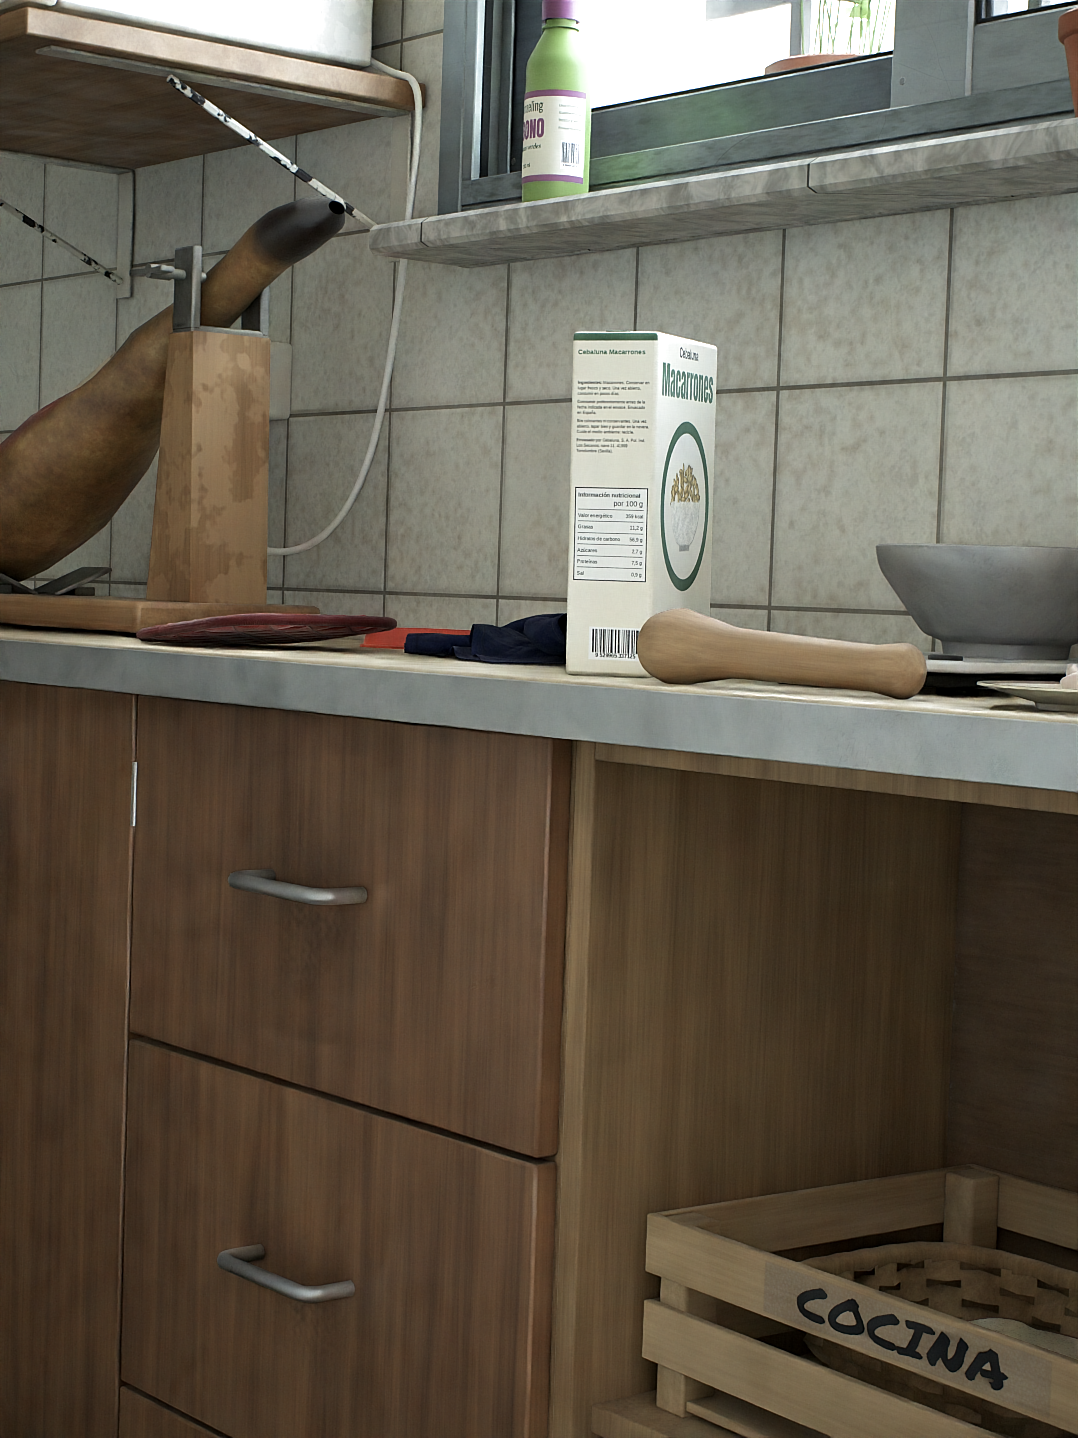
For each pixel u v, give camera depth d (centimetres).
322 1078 155.9
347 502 203.8
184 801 168.3
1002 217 156.3
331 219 185.4
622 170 182.0
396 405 205.5
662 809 141.9
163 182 233.5
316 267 214.3
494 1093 142.7
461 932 144.9
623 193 168.6
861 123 163.8
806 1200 147.1
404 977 149.2
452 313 199.6
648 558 138.0
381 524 207.2
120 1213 175.2
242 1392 163.2
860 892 152.7
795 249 170.2
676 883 142.9
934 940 157.3
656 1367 144.2
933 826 156.6
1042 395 153.9
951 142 146.4
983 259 157.5
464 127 196.3
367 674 145.5
